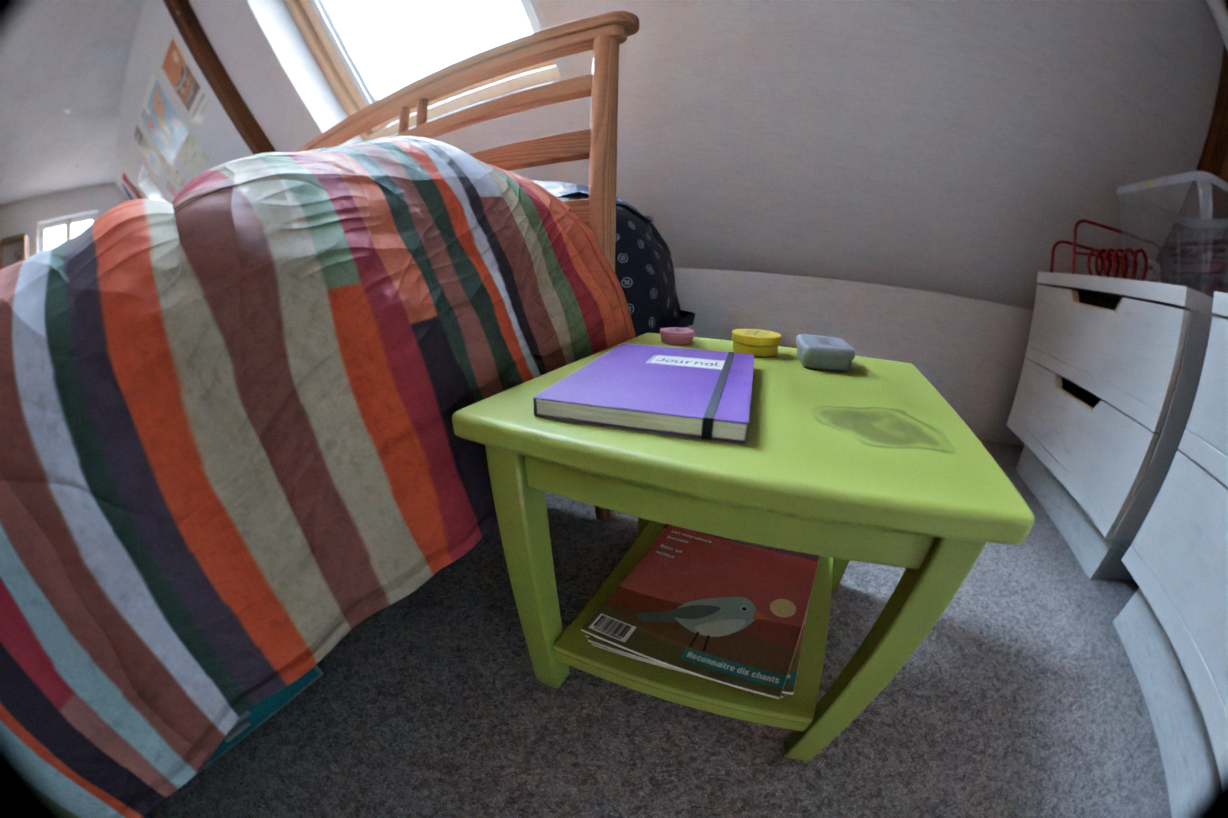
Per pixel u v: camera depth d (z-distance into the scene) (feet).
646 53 2.468
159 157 4.978
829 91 2.270
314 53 3.169
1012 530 0.449
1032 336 2.354
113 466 0.283
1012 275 2.763
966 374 3.222
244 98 3.396
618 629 1.171
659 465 0.685
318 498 0.621
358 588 0.666
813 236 3.468
